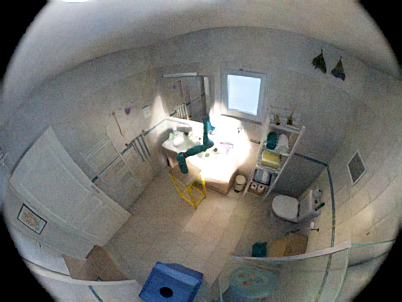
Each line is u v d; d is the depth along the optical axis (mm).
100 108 1181
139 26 538
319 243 656
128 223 1756
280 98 1126
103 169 1352
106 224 1383
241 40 931
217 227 1731
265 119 1384
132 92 1545
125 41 782
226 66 1211
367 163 386
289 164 1557
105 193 1498
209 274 1146
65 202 757
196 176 1538
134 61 1351
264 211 1827
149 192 2293
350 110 638
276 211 1399
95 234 1162
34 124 377
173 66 1519
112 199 1636
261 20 558
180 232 1693
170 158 2272
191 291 562
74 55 400
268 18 481
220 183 1914
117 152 1529
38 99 355
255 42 880
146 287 551
